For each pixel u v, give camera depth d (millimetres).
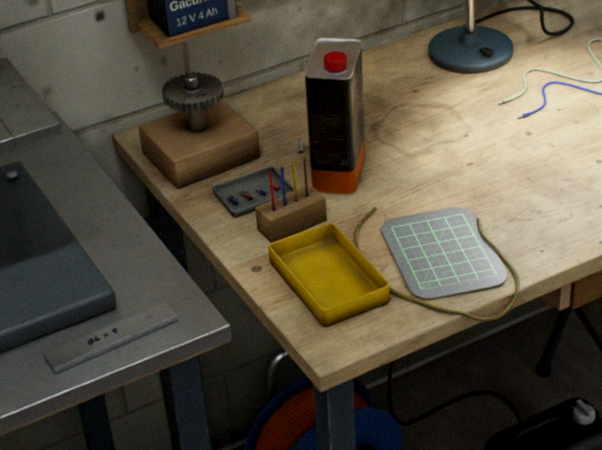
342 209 1878
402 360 2709
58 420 2322
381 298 1696
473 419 2619
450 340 2754
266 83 2165
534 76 2137
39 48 1930
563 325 2602
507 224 1829
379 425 2298
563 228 1816
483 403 2652
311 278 1754
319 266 1773
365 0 2184
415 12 2251
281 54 2155
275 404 2294
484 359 2754
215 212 1888
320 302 1714
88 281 1618
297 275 1760
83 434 2370
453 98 2097
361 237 1824
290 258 1790
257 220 1835
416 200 1885
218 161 1950
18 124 1498
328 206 1885
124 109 2058
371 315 1693
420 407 2653
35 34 1915
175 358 1569
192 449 1726
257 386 2533
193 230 1860
